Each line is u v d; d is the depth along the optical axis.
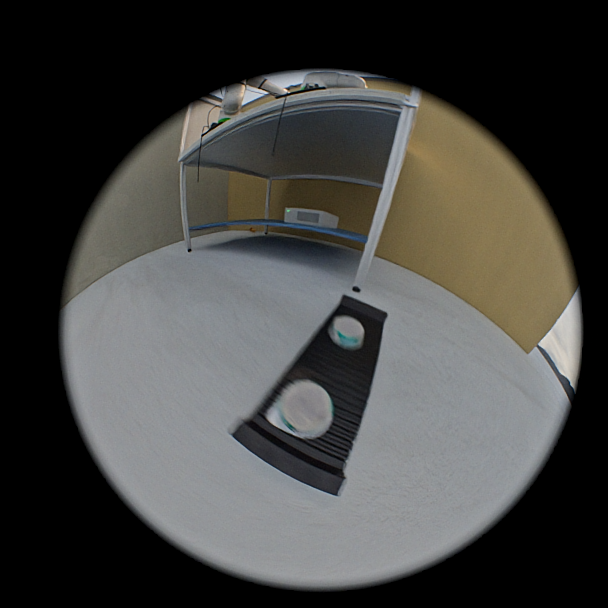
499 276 0.944
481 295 1.240
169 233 1.184
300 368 0.268
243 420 0.161
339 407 0.226
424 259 1.434
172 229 1.195
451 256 1.227
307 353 0.298
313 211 0.743
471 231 0.900
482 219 0.723
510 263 0.747
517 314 0.953
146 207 0.603
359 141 0.361
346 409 0.221
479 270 1.097
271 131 0.297
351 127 0.253
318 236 1.823
